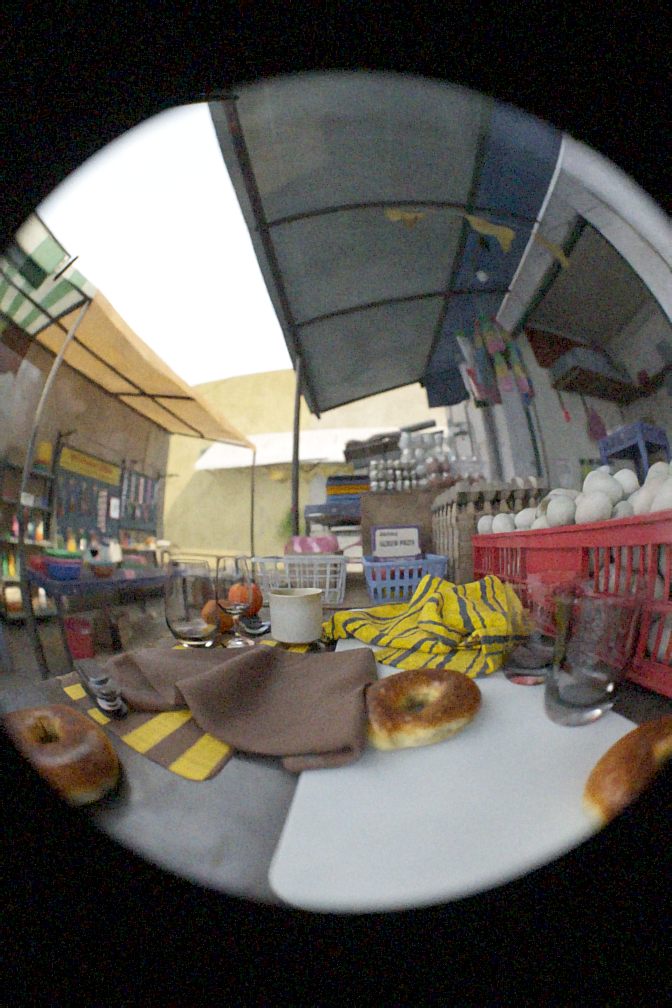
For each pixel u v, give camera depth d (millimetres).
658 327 1072
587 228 758
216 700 150
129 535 3115
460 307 1796
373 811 67
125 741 78
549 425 2069
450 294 1576
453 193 759
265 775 96
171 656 235
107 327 1215
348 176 629
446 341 2209
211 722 127
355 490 1545
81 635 864
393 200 830
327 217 880
